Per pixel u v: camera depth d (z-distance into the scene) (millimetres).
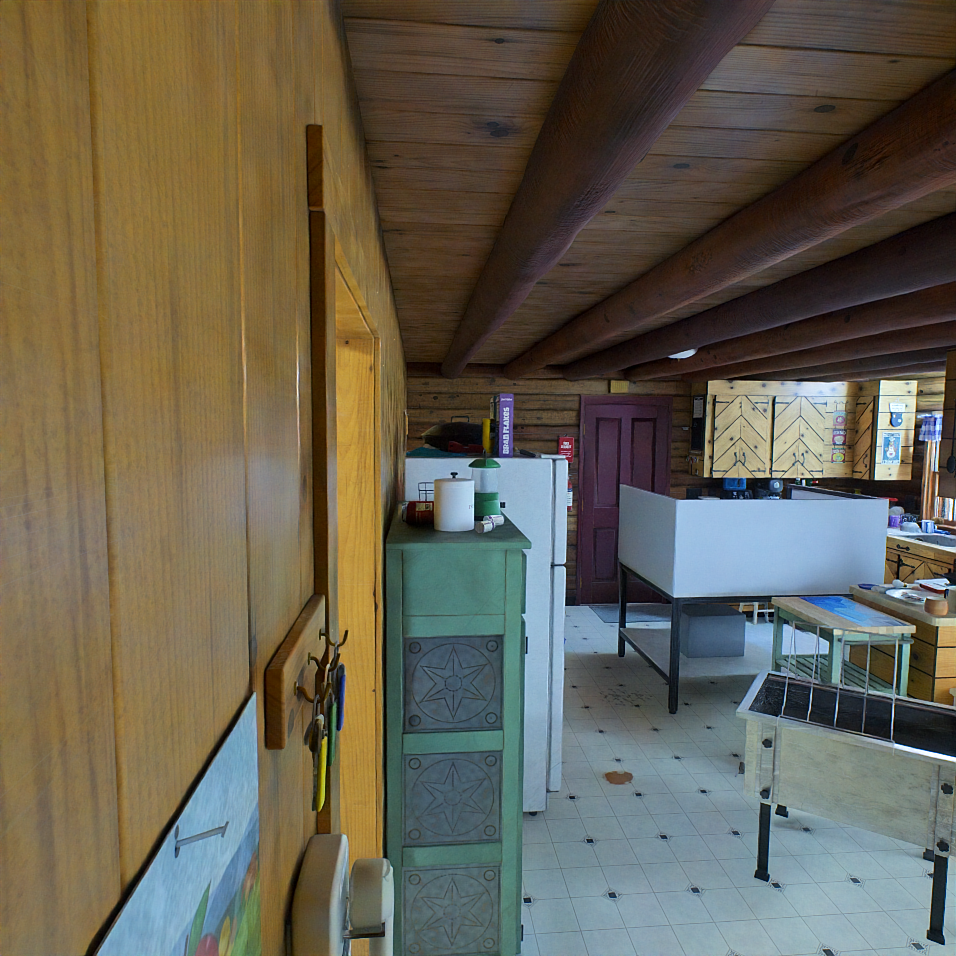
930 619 3195
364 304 1171
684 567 4064
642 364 5989
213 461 349
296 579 588
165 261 282
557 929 2375
